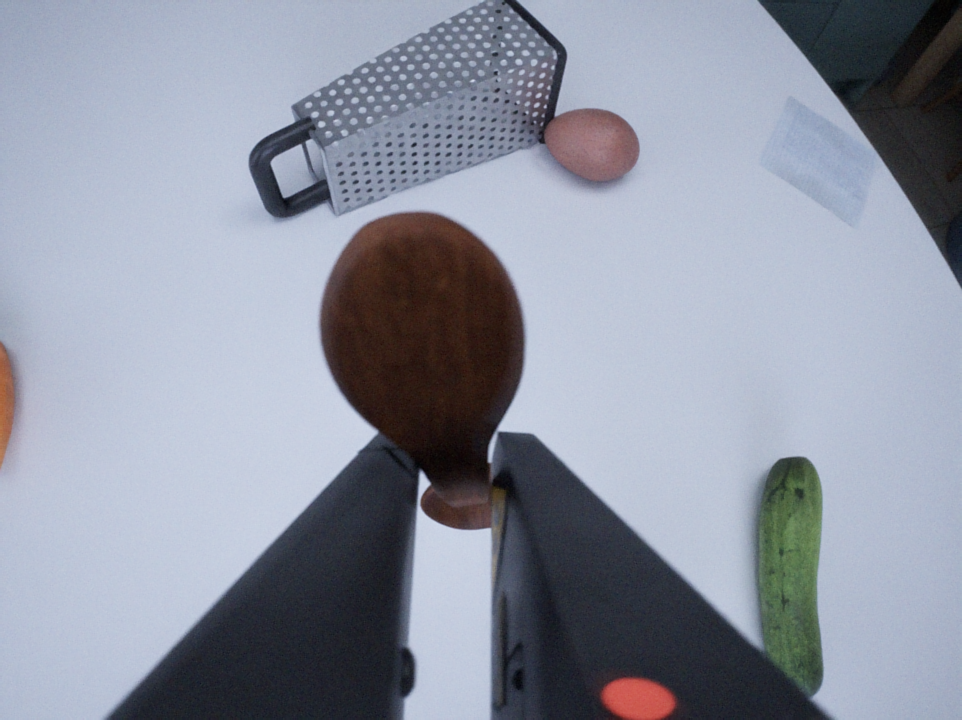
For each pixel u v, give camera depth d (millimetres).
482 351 70
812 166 571
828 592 410
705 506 428
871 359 491
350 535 64
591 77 581
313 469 412
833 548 423
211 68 543
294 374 436
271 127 520
